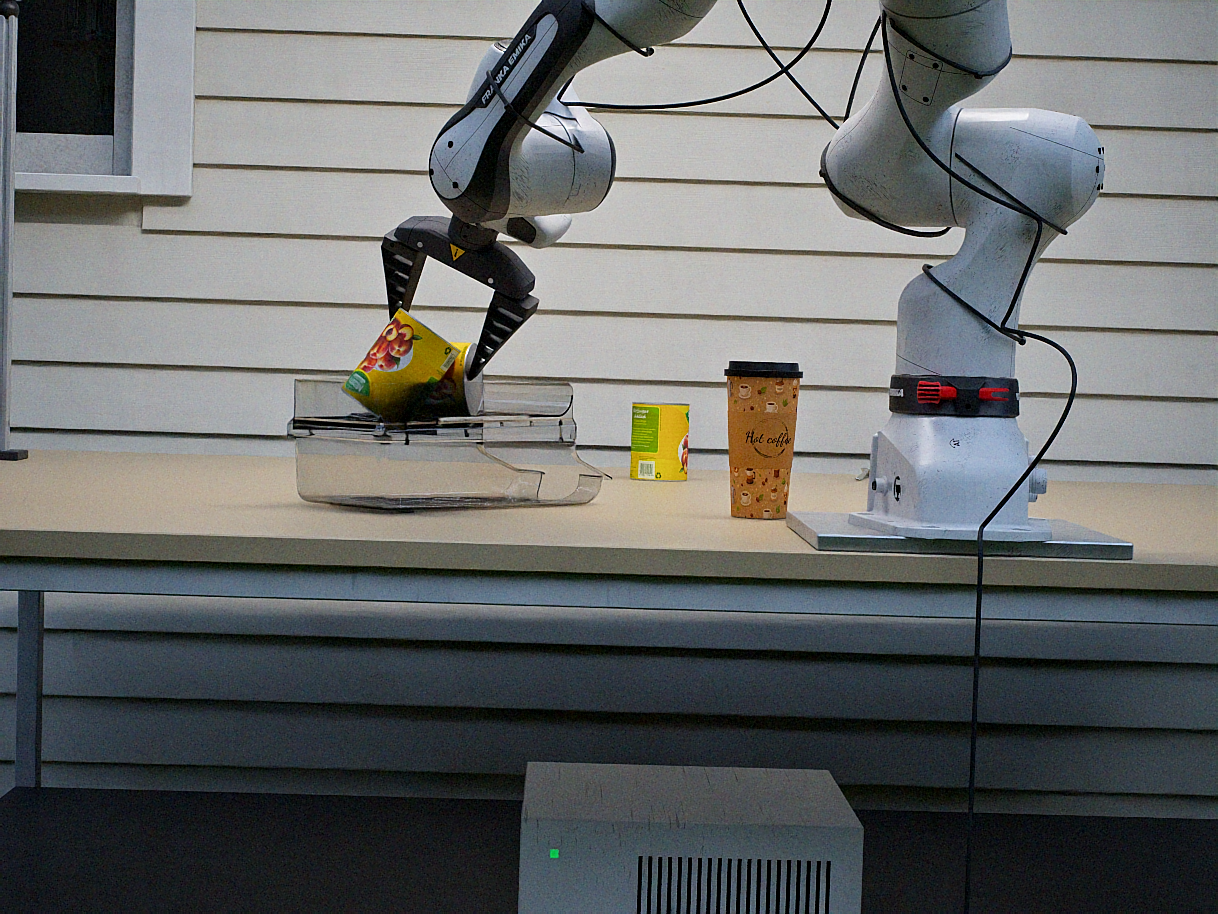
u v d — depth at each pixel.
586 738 3.398
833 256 3.370
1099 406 3.383
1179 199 3.370
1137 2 3.354
